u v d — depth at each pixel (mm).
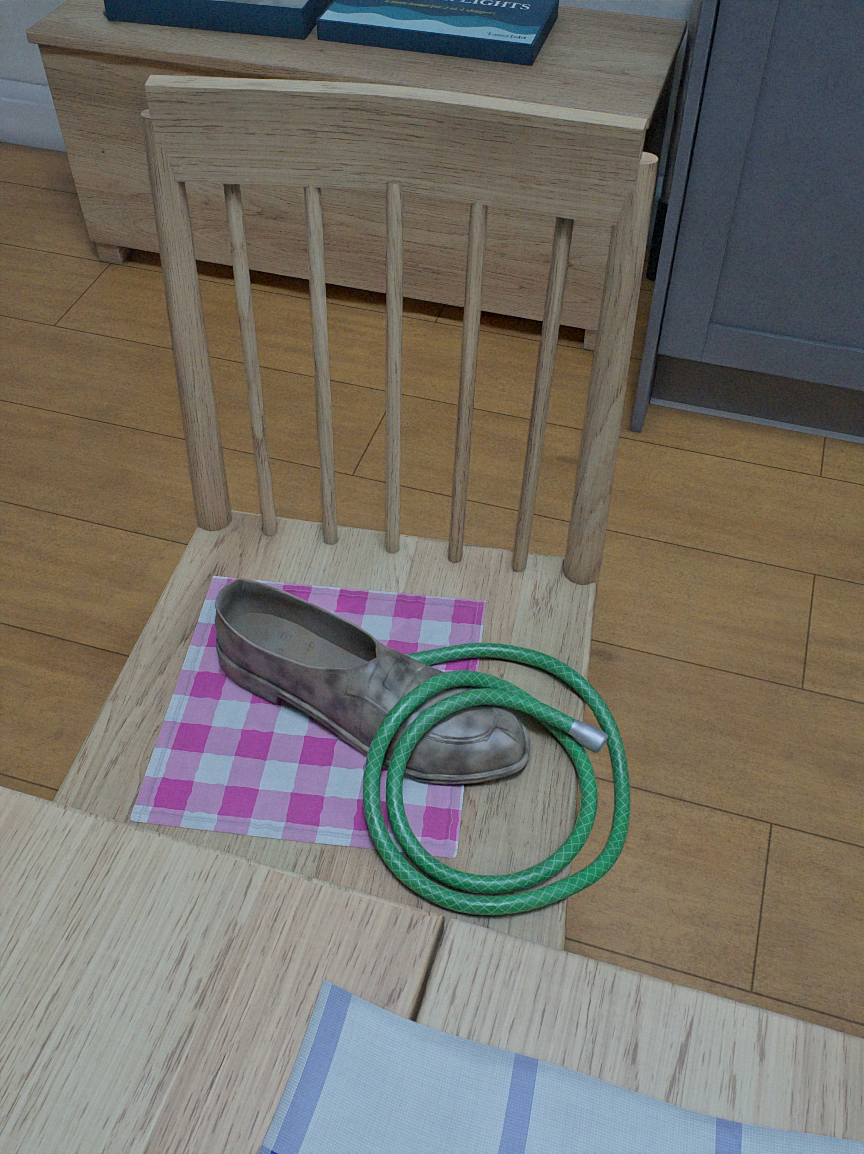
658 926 1299
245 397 1951
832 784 1426
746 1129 467
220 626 933
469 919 829
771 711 1502
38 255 2256
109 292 2168
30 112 2494
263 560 1074
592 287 1932
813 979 1257
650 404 1935
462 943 523
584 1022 498
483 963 516
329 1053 489
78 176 2093
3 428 1897
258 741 934
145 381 1982
